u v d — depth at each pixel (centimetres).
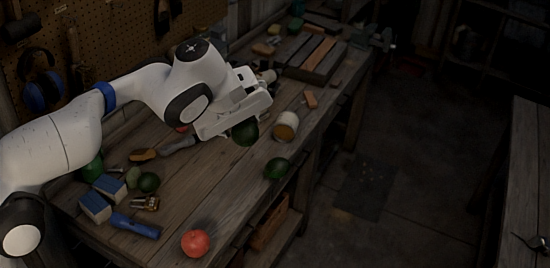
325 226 244.8
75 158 68.0
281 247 206.5
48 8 107.2
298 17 253.4
